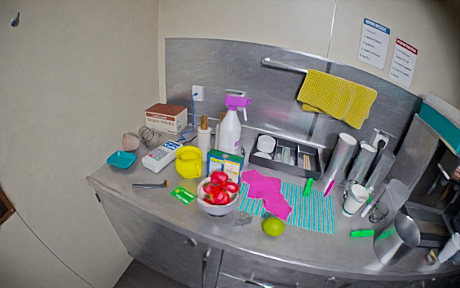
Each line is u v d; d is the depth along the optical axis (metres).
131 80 0.864
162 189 0.687
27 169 0.433
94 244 0.822
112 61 0.706
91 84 0.642
